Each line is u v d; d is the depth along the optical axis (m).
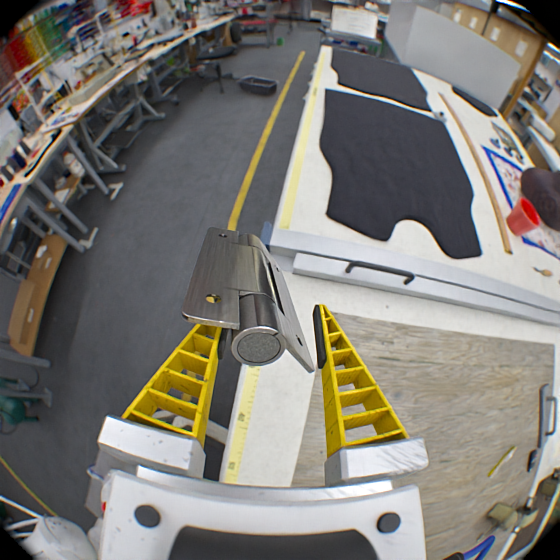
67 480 0.877
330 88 0.763
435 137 0.663
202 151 1.817
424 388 0.402
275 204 1.608
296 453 0.368
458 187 0.576
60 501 0.773
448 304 0.462
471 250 0.500
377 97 0.757
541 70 1.507
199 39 2.012
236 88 2.244
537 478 0.249
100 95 1.098
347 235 0.517
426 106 0.756
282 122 1.954
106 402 1.144
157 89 1.923
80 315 1.331
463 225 0.526
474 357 0.417
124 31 2.053
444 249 0.499
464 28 0.647
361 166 0.581
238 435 0.380
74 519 0.729
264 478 0.349
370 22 1.285
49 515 0.662
